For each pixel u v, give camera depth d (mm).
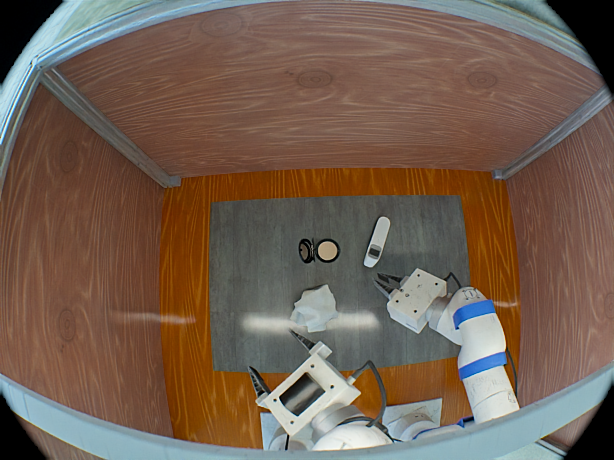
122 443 160
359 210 884
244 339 823
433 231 867
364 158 845
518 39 318
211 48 396
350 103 578
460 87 490
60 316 410
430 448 158
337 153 813
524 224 801
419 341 809
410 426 683
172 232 886
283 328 827
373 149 788
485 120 596
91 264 531
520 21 255
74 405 384
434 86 499
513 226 864
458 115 592
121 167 652
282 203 893
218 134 678
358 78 495
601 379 154
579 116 447
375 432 313
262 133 691
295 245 869
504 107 528
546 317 668
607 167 404
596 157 438
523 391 715
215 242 876
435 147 761
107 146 581
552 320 637
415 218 876
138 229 748
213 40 379
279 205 892
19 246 319
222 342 822
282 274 855
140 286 742
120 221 657
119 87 441
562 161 578
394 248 861
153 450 160
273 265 860
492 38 337
